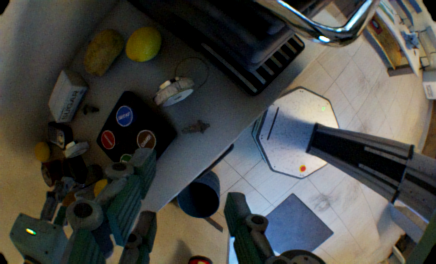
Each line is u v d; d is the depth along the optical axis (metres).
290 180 1.161
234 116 0.287
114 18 0.279
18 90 0.167
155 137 0.270
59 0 0.125
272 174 1.166
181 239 0.837
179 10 0.112
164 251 0.675
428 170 0.113
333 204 1.156
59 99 0.251
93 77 0.300
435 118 0.612
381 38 0.783
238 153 1.167
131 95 0.277
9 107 0.152
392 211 1.032
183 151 0.302
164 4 0.119
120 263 0.069
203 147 0.298
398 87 0.942
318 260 0.161
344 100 1.049
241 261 0.073
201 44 0.236
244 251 0.075
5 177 0.177
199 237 0.961
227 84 0.281
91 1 0.208
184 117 0.294
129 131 0.302
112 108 0.304
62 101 0.251
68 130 0.307
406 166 0.210
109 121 0.297
